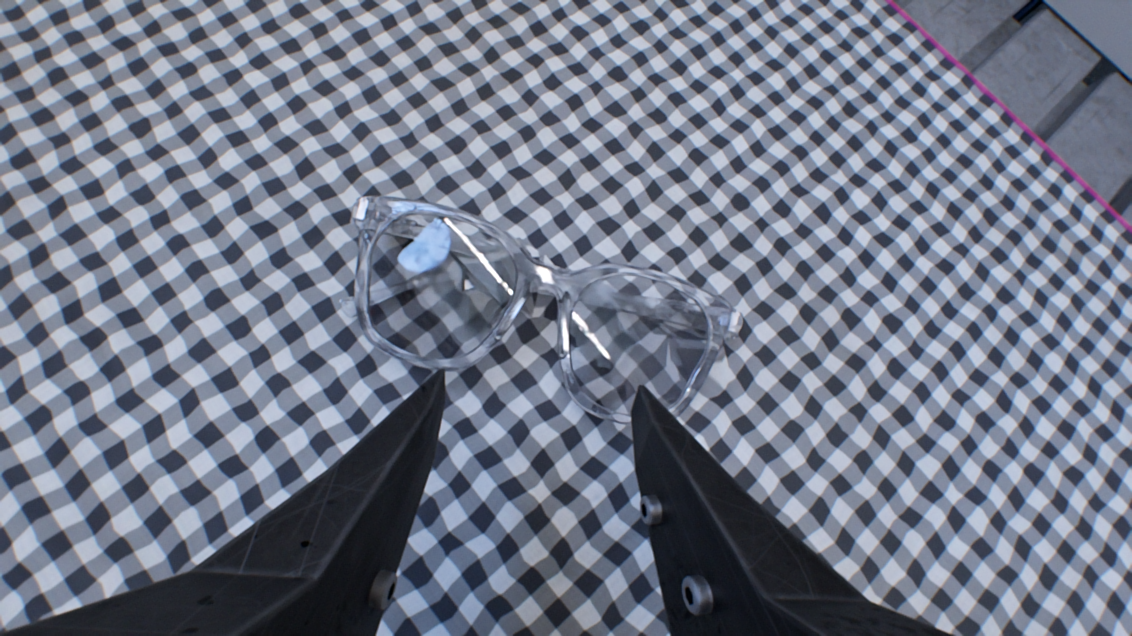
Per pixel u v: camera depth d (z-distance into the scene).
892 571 0.154
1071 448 0.172
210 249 0.157
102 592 0.130
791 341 0.171
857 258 0.182
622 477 0.153
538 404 0.156
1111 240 0.198
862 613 0.058
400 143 0.174
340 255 0.161
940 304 0.181
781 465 0.159
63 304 0.148
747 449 0.159
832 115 0.198
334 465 0.075
